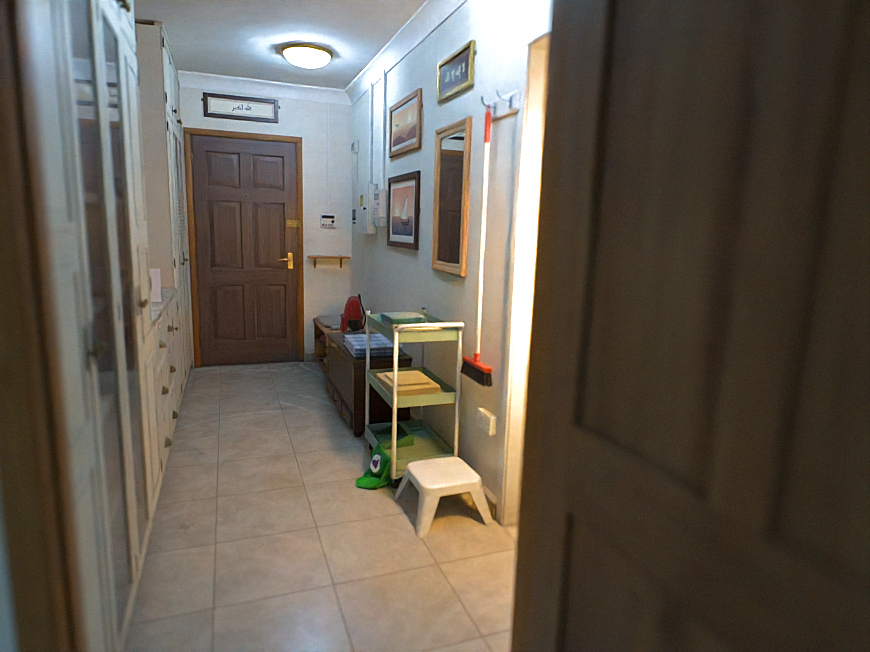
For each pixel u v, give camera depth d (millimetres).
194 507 2653
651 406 886
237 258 5126
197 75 4681
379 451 2987
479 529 2539
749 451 705
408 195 3687
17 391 815
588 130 993
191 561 2234
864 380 587
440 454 3080
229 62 4339
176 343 3661
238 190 5023
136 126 2259
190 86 4730
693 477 810
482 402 2735
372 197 4461
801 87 627
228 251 5088
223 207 5007
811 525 646
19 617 869
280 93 4982
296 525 2524
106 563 1495
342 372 3839
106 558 1493
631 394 930
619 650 981
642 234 892
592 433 1029
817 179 614
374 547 2371
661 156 848
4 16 766
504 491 2542
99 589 1391
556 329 1111
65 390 1165
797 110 632
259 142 5014
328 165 5250
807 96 620
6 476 828
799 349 653
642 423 907
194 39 3810
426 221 3410
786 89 643
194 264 4990
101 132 1613
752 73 699
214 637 1831
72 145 1302
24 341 815
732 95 727
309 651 1784
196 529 2465
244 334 5271
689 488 818
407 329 2865
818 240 628
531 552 1301
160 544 2344
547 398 1151
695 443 804
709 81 760
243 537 2415
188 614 1934
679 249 821
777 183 658
